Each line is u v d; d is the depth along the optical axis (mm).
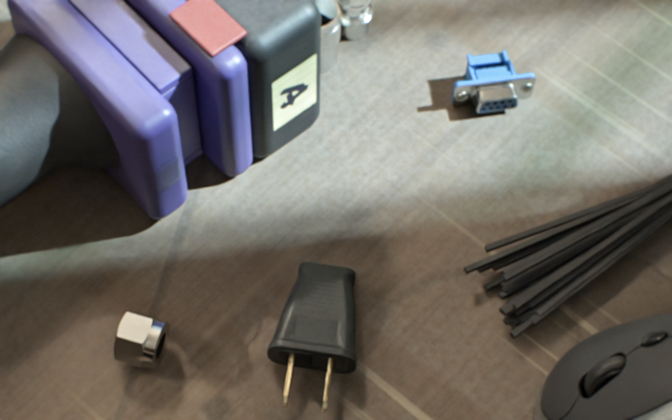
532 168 471
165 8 421
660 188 453
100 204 466
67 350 441
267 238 459
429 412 429
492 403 430
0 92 427
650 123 480
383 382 434
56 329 444
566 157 473
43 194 468
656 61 493
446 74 490
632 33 499
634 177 469
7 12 507
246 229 461
